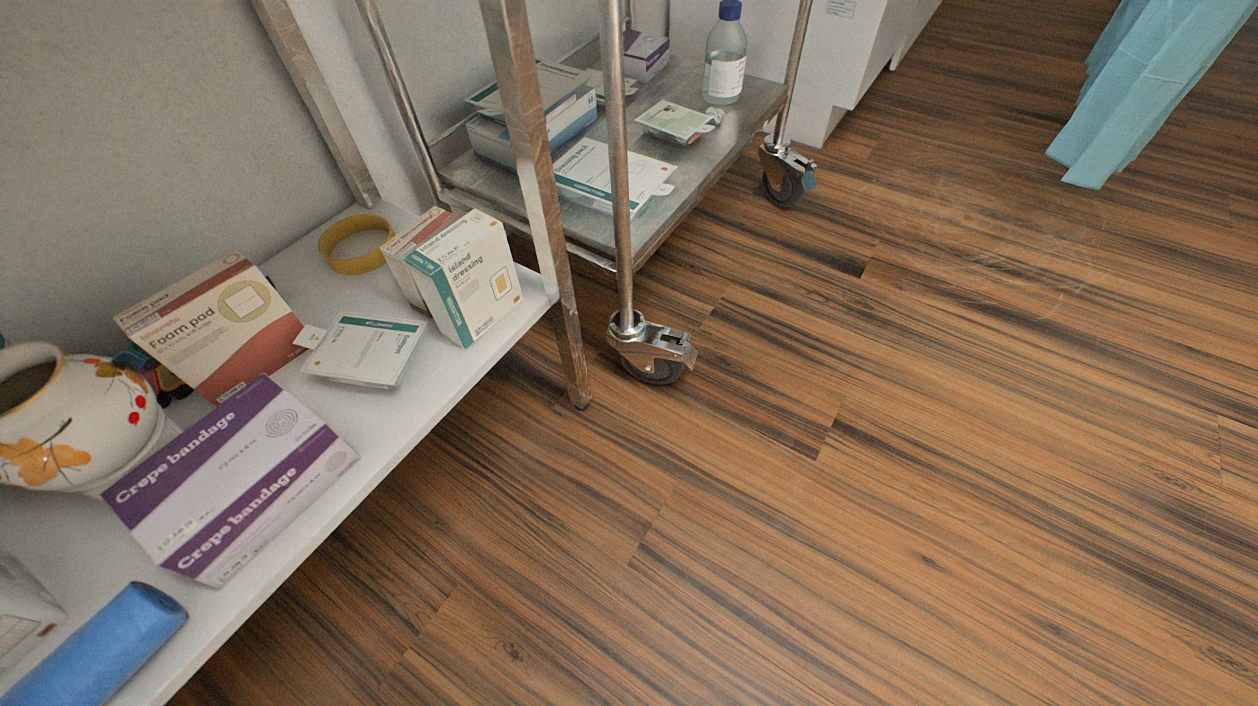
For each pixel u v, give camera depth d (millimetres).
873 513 858
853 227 1303
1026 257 1226
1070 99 1673
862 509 862
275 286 733
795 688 711
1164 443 926
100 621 448
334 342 662
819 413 976
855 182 1418
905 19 1535
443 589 796
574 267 1230
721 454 927
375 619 772
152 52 619
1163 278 1176
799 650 739
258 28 698
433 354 694
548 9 1124
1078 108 1036
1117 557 809
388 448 609
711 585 794
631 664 732
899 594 781
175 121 663
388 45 772
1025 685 709
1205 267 1195
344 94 830
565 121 989
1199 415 960
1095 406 975
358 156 832
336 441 559
